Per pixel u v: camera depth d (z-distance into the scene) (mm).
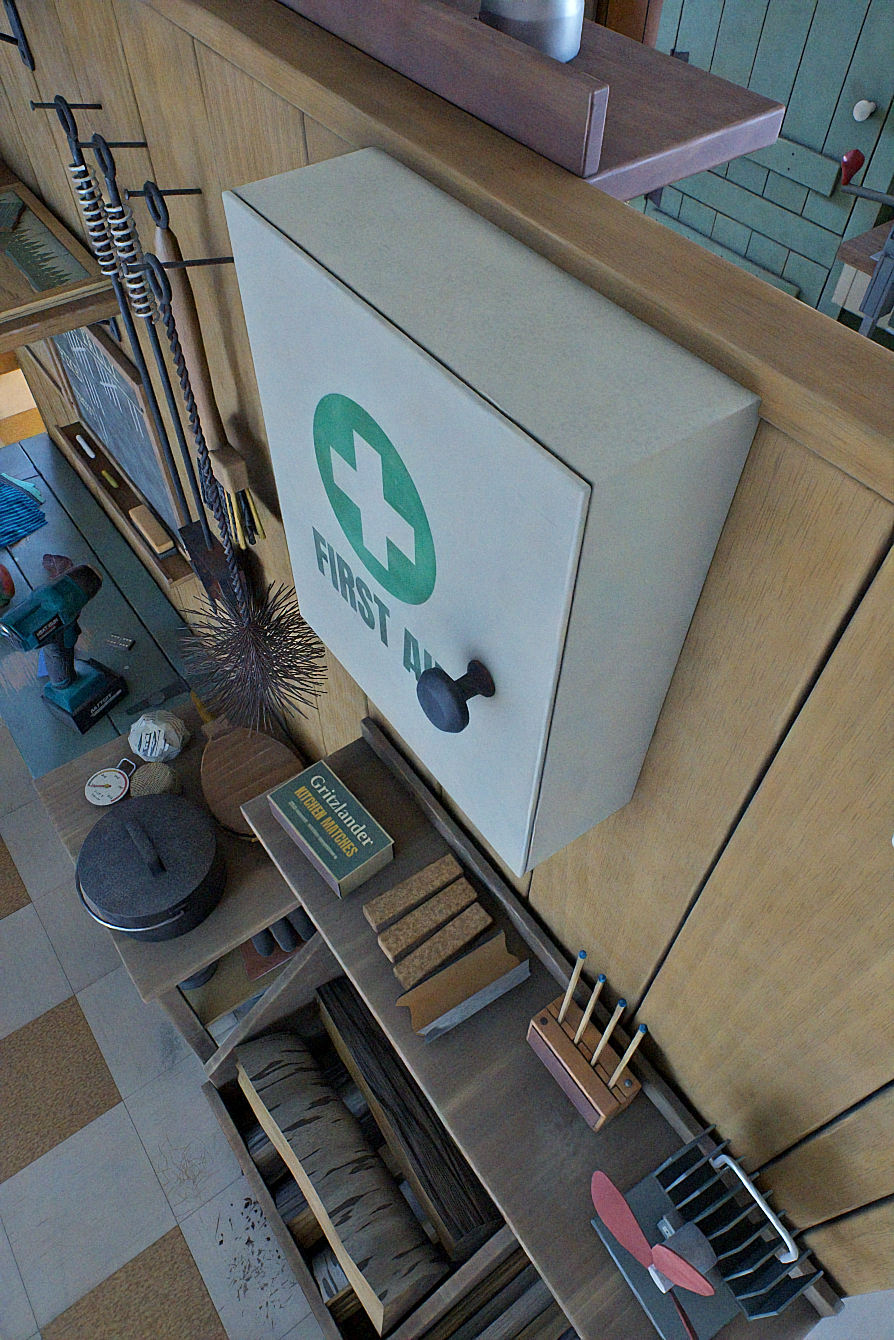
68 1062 1652
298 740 1361
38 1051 1664
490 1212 1137
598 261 371
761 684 412
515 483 331
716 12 1859
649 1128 737
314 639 1012
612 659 406
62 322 950
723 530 386
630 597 375
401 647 516
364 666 592
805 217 1898
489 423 327
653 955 652
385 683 572
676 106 465
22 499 1888
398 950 807
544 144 425
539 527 332
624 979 720
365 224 410
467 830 877
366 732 949
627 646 406
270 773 1285
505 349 350
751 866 491
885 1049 469
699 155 451
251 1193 1524
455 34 441
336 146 498
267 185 432
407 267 387
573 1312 664
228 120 590
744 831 480
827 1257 647
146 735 1295
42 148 988
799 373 322
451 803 879
